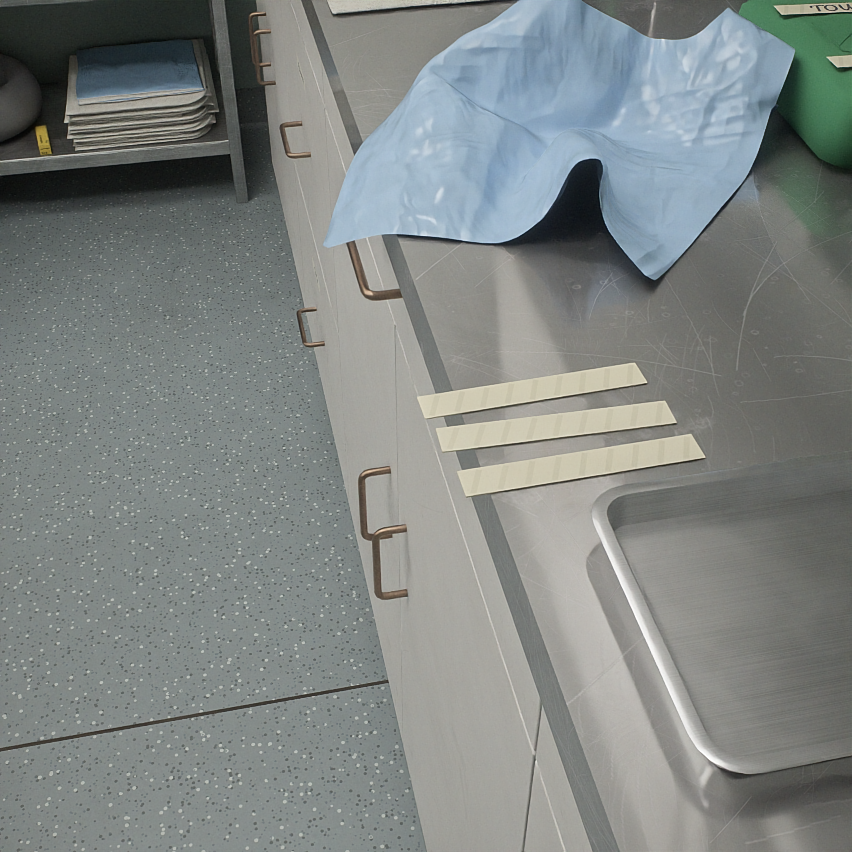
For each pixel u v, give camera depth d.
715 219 0.761
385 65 0.947
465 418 0.602
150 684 1.567
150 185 2.630
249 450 1.936
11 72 2.462
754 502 0.550
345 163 1.139
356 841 1.393
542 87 0.842
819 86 0.806
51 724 1.517
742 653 0.483
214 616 1.660
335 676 1.580
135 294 2.290
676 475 0.570
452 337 0.657
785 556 0.526
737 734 0.452
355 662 1.599
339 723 1.522
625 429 0.595
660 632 0.491
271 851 1.382
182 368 2.107
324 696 1.555
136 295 2.287
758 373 0.634
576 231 0.748
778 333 0.663
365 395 1.255
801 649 0.485
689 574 0.517
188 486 1.867
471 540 0.736
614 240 0.740
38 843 1.387
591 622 0.498
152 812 1.420
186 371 2.100
